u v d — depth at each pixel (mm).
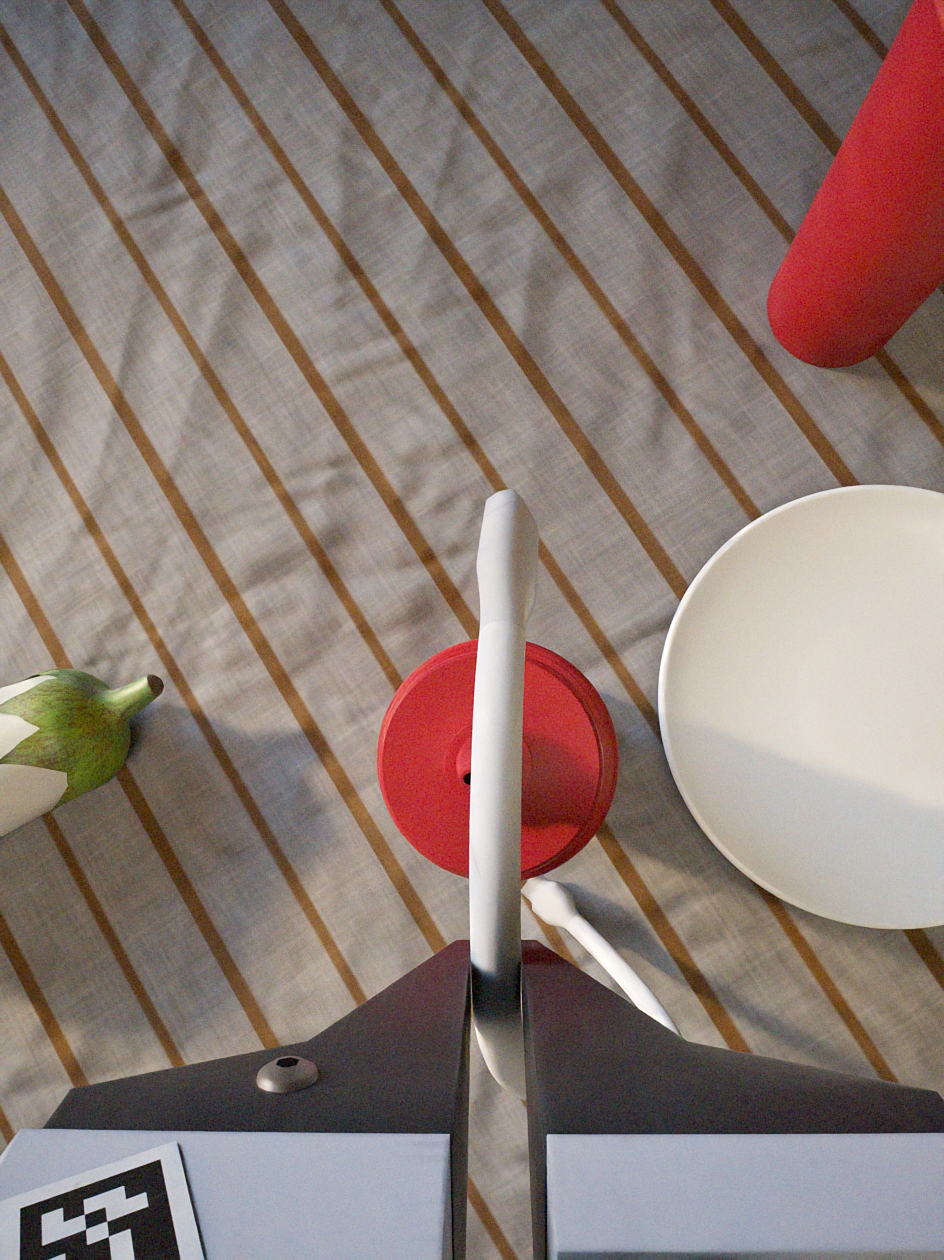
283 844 339
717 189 347
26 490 367
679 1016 315
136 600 356
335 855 336
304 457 355
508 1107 319
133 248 374
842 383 333
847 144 243
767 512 331
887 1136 68
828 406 333
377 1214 62
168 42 383
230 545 354
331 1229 60
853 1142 67
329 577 348
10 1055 342
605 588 335
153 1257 58
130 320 370
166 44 383
